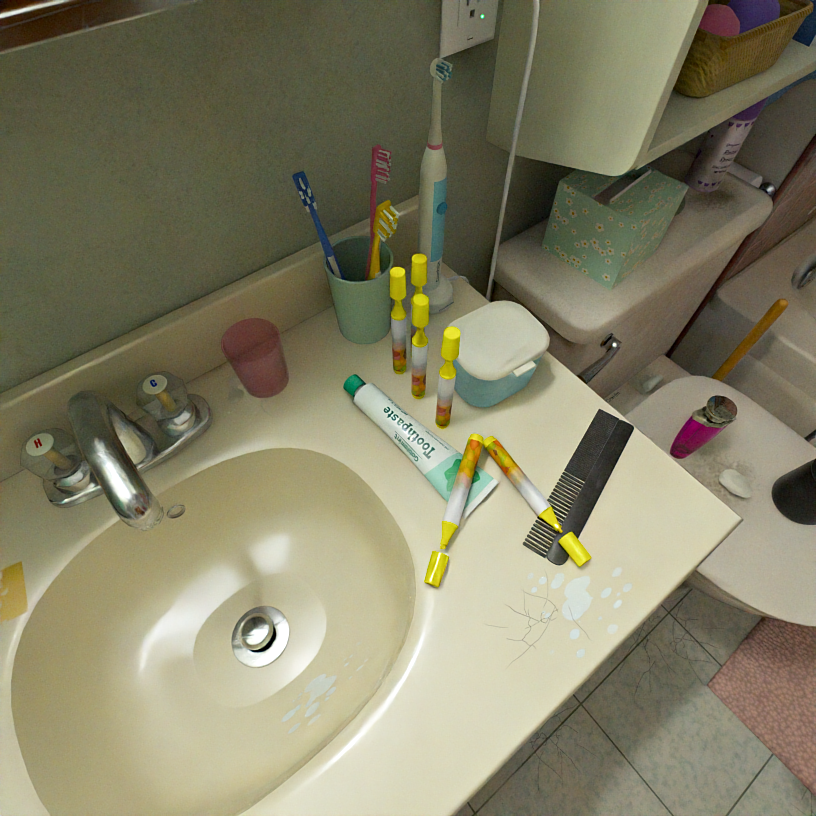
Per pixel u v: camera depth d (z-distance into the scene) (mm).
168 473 501
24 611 433
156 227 437
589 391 556
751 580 820
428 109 532
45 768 392
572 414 540
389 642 524
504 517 479
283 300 562
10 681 407
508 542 466
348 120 482
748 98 545
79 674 480
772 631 1182
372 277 509
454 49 497
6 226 368
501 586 445
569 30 462
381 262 557
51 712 433
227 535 588
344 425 532
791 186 1017
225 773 474
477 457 481
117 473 359
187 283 494
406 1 439
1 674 407
